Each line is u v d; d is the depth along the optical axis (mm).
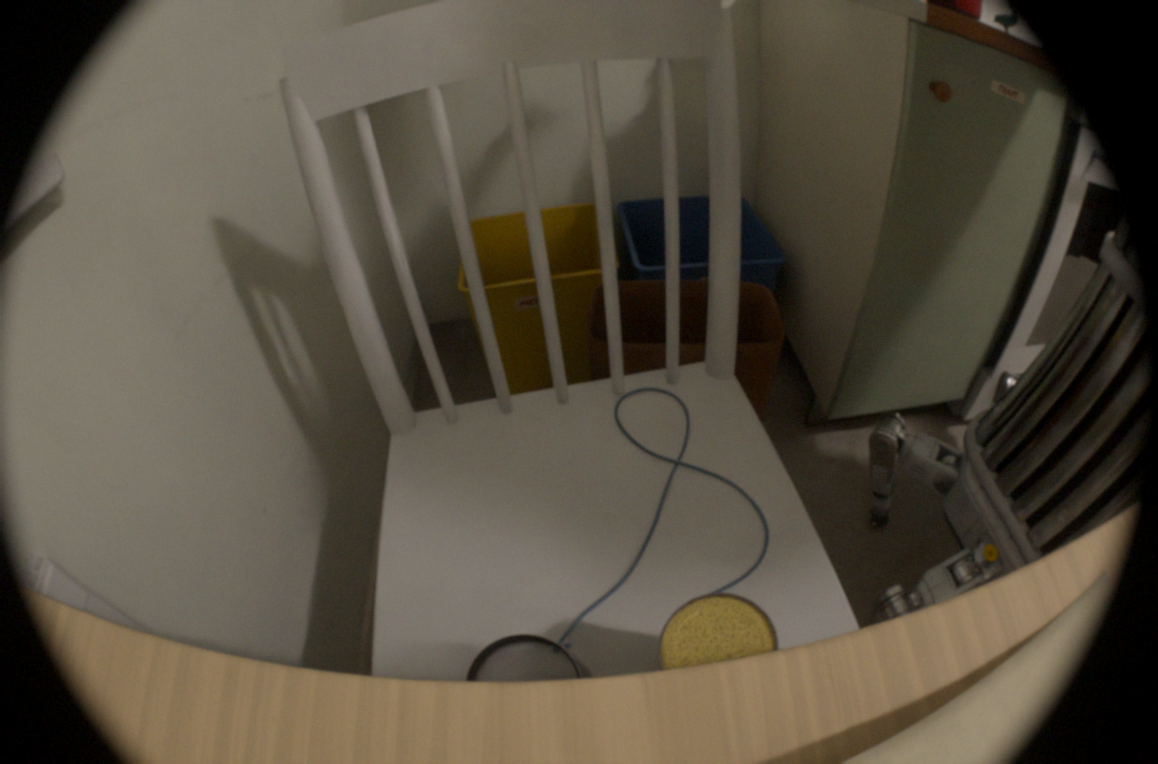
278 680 127
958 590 529
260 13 535
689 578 424
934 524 855
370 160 406
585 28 360
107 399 336
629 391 587
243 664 130
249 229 596
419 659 390
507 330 1076
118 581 309
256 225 614
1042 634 98
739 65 973
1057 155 508
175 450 433
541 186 1196
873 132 617
